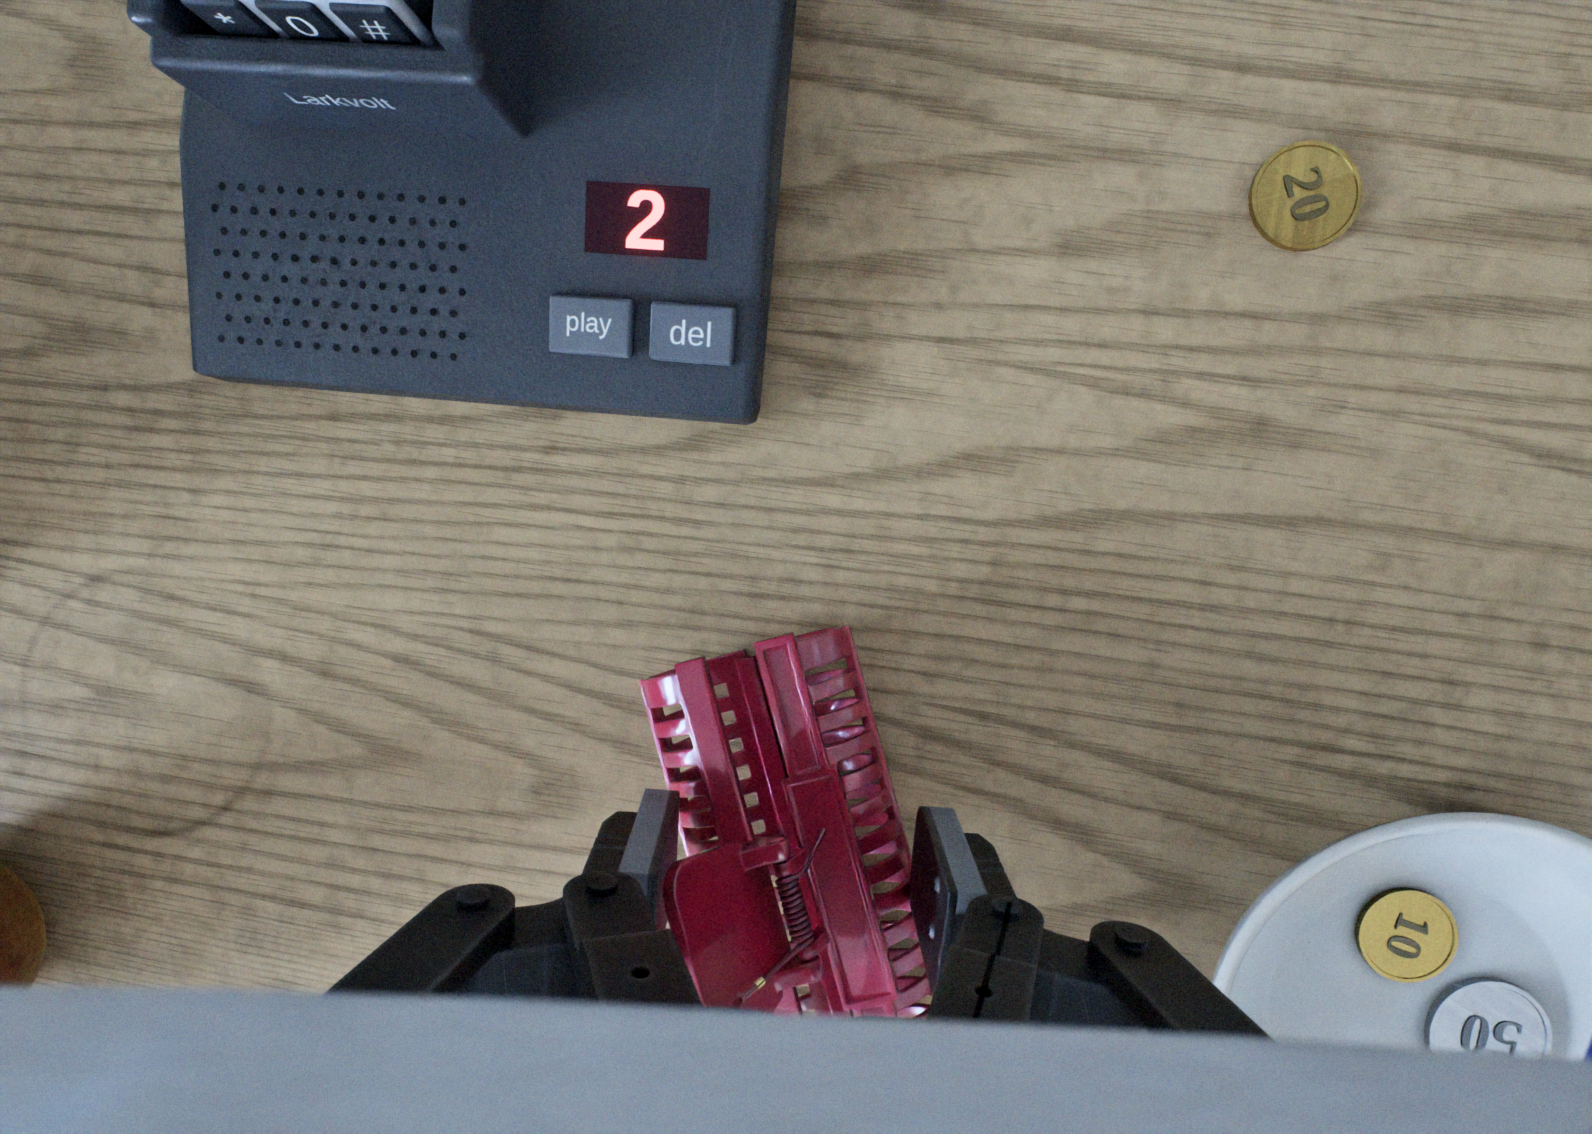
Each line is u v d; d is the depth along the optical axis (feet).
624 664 0.741
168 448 0.767
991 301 0.703
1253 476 0.692
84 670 0.783
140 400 0.767
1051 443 0.704
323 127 0.675
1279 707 0.698
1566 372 0.670
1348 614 0.691
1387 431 0.682
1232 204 0.685
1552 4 0.659
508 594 0.747
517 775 0.754
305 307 0.701
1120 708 0.709
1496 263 0.671
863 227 0.709
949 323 0.707
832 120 0.707
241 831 0.777
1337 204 0.672
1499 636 0.682
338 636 0.762
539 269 0.678
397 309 0.694
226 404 0.761
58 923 0.796
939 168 0.702
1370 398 0.682
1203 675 0.702
